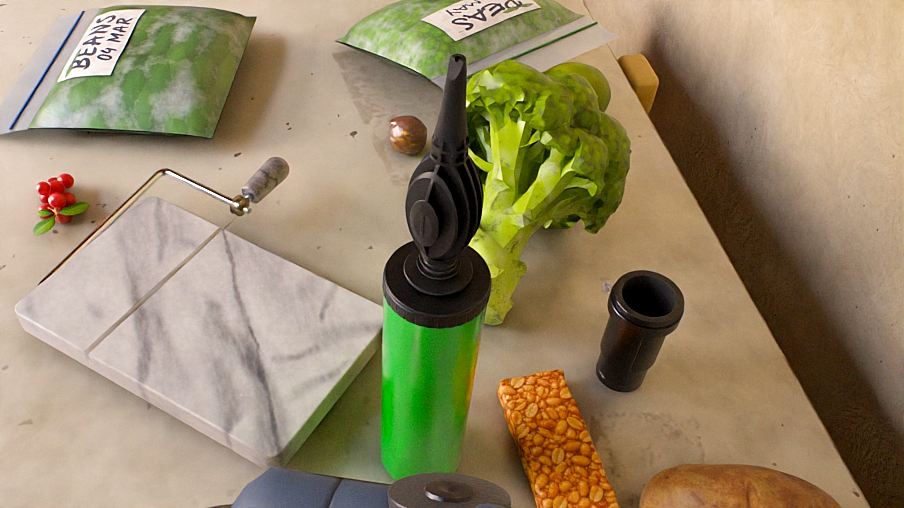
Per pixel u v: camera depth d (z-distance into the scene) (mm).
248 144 701
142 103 672
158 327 539
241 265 578
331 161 694
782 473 481
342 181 679
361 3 854
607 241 654
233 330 542
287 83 759
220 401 507
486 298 393
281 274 575
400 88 765
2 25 792
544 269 630
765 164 810
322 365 529
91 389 538
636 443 537
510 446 529
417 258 393
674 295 516
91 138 695
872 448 701
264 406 506
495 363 571
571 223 650
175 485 498
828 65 705
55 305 545
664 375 574
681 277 635
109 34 717
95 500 489
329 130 720
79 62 694
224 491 497
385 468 507
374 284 610
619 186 595
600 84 708
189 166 679
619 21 1102
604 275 631
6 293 584
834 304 730
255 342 537
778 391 571
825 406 757
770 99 791
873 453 700
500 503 110
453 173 340
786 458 537
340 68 779
